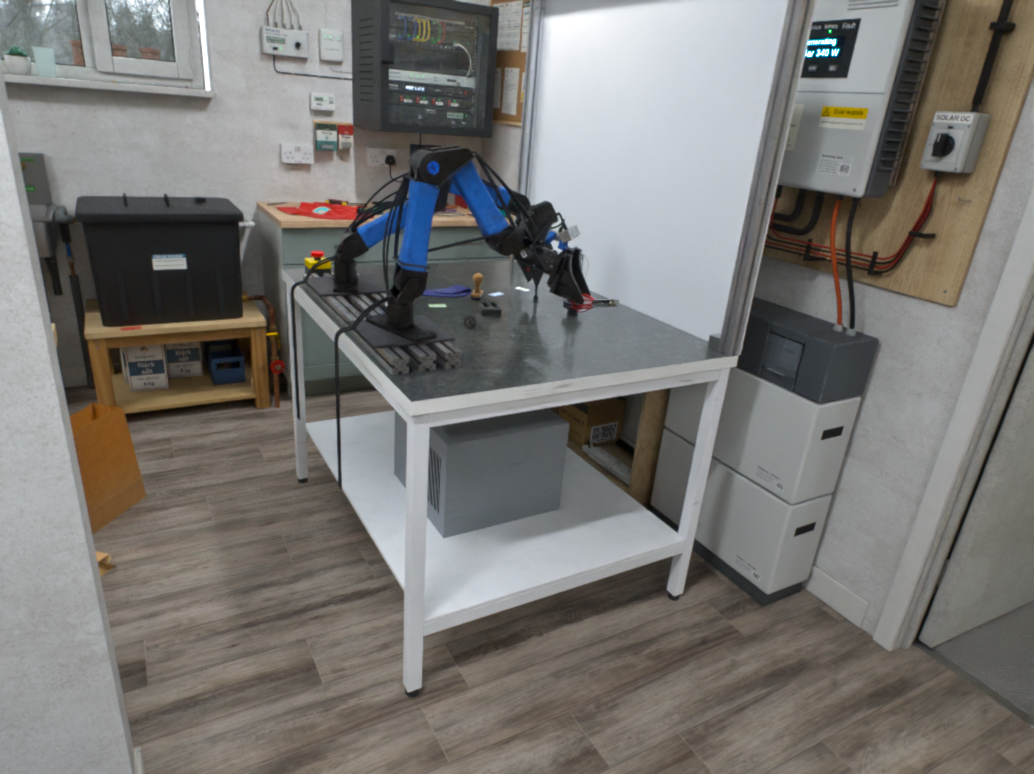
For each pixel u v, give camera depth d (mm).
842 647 1961
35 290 921
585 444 2809
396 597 2009
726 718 1692
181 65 2951
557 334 1838
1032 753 1667
